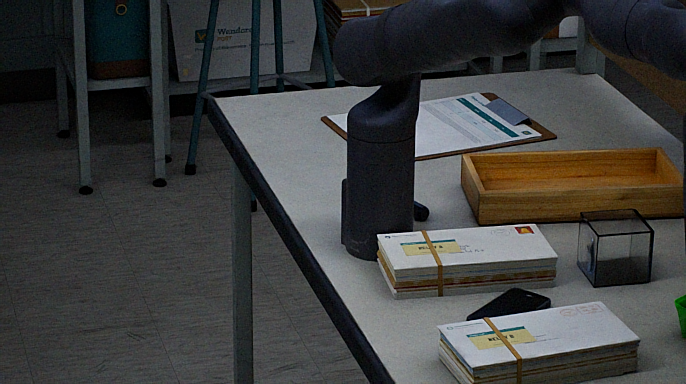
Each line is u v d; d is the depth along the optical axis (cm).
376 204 243.7
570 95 308.5
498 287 238.5
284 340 409.2
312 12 525.8
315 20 527.4
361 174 242.9
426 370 218.9
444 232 245.1
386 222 244.8
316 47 555.2
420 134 289.6
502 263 237.2
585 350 214.9
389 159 241.2
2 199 481.6
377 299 236.5
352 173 244.2
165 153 505.0
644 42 177.6
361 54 231.8
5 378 391.5
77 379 391.5
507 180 270.9
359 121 240.5
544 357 213.3
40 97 551.4
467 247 240.7
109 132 527.2
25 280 436.4
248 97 306.3
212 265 445.1
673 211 260.3
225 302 426.5
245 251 313.5
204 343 407.5
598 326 219.9
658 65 176.2
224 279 437.9
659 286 240.5
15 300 426.4
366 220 245.0
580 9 190.6
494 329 218.8
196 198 483.1
